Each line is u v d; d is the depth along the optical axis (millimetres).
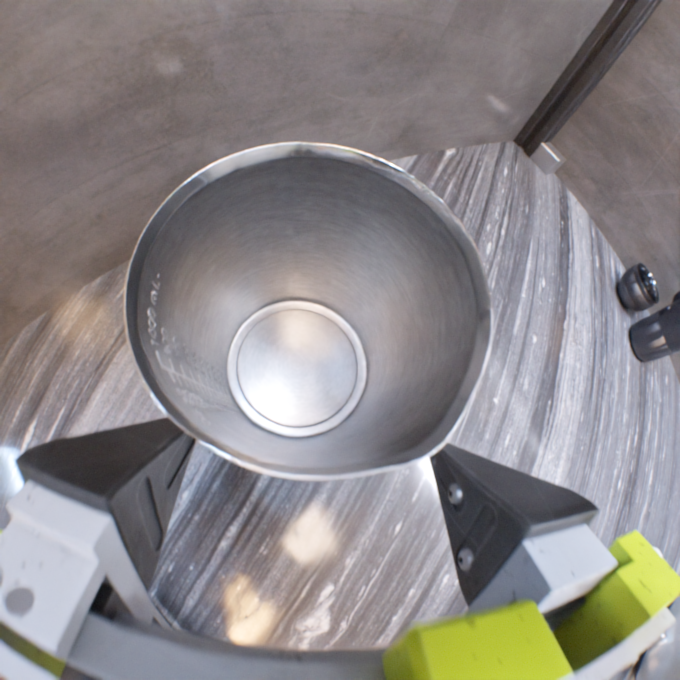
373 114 222
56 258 155
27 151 85
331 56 149
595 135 289
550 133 330
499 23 154
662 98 166
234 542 166
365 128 235
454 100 245
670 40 101
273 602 155
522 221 314
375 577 173
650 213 274
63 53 59
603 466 233
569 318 281
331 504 186
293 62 142
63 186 120
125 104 107
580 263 319
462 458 87
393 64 175
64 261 163
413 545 185
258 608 152
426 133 282
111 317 195
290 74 150
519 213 319
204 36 98
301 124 197
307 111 187
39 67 56
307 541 175
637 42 142
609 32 155
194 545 159
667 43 107
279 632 147
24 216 112
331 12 116
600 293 311
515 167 357
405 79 195
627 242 330
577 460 229
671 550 214
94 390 176
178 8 76
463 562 63
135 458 55
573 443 234
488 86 240
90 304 194
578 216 359
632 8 102
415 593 172
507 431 225
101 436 59
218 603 147
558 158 344
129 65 89
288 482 186
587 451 234
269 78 146
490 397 232
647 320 271
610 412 256
